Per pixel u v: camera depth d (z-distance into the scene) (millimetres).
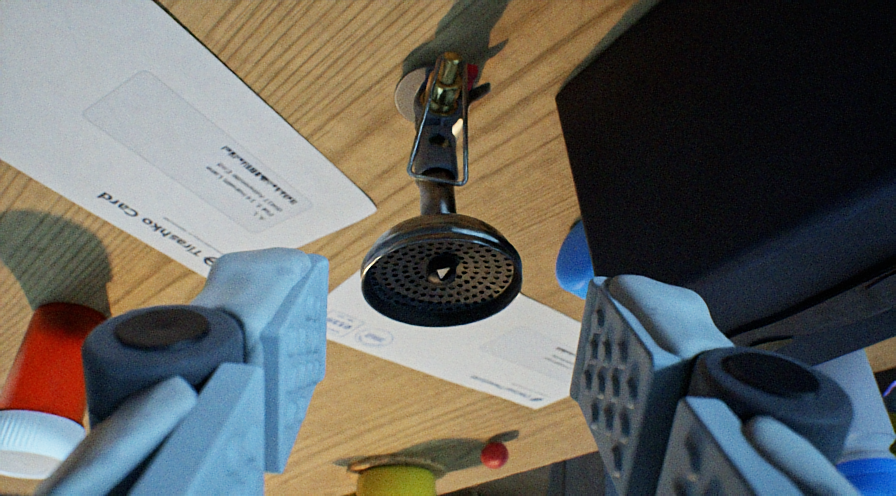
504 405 478
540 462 596
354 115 239
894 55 134
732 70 168
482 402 472
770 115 154
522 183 274
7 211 278
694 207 163
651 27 201
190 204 276
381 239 168
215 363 51
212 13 203
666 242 166
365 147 253
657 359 59
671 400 60
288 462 572
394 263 179
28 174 259
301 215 285
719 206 157
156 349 50
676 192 169
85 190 267
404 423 502
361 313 357
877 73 136
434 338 384
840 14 148
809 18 154
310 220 288
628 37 208
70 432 308
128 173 259
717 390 53
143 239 296
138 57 214
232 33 209
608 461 67
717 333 66
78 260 309
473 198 281
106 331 53
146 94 227
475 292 190
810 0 156
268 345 58
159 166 256
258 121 239
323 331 79
